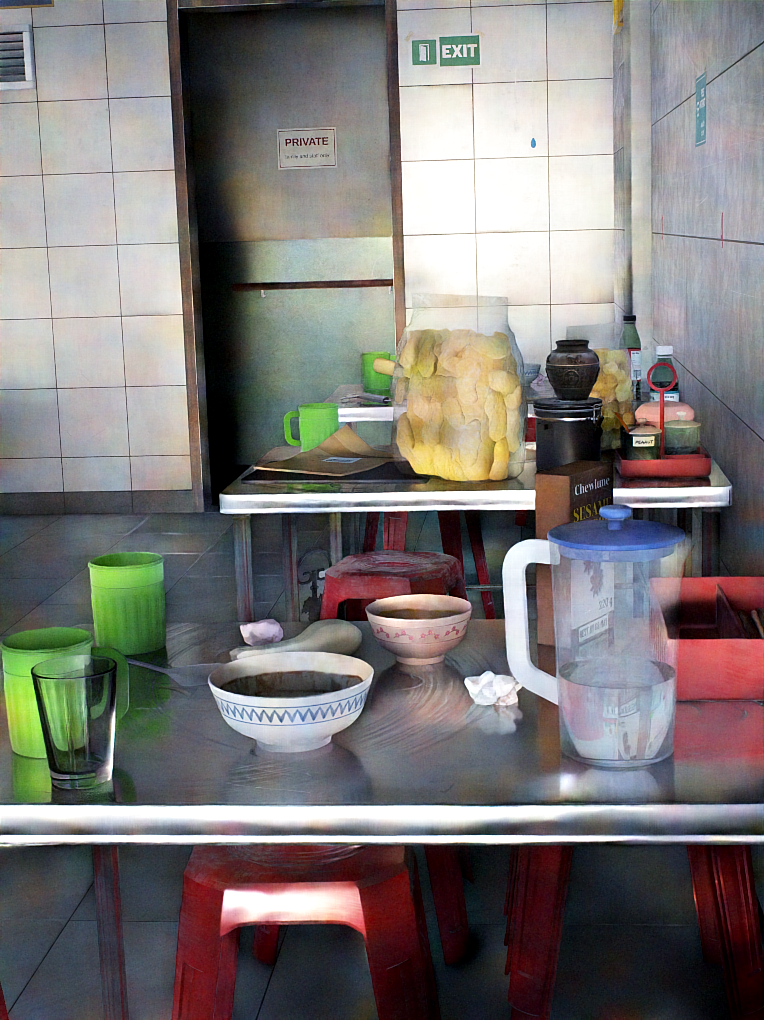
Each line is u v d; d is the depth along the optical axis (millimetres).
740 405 2702
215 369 8141
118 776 1352
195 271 6759
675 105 3765
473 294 6590
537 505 1704
